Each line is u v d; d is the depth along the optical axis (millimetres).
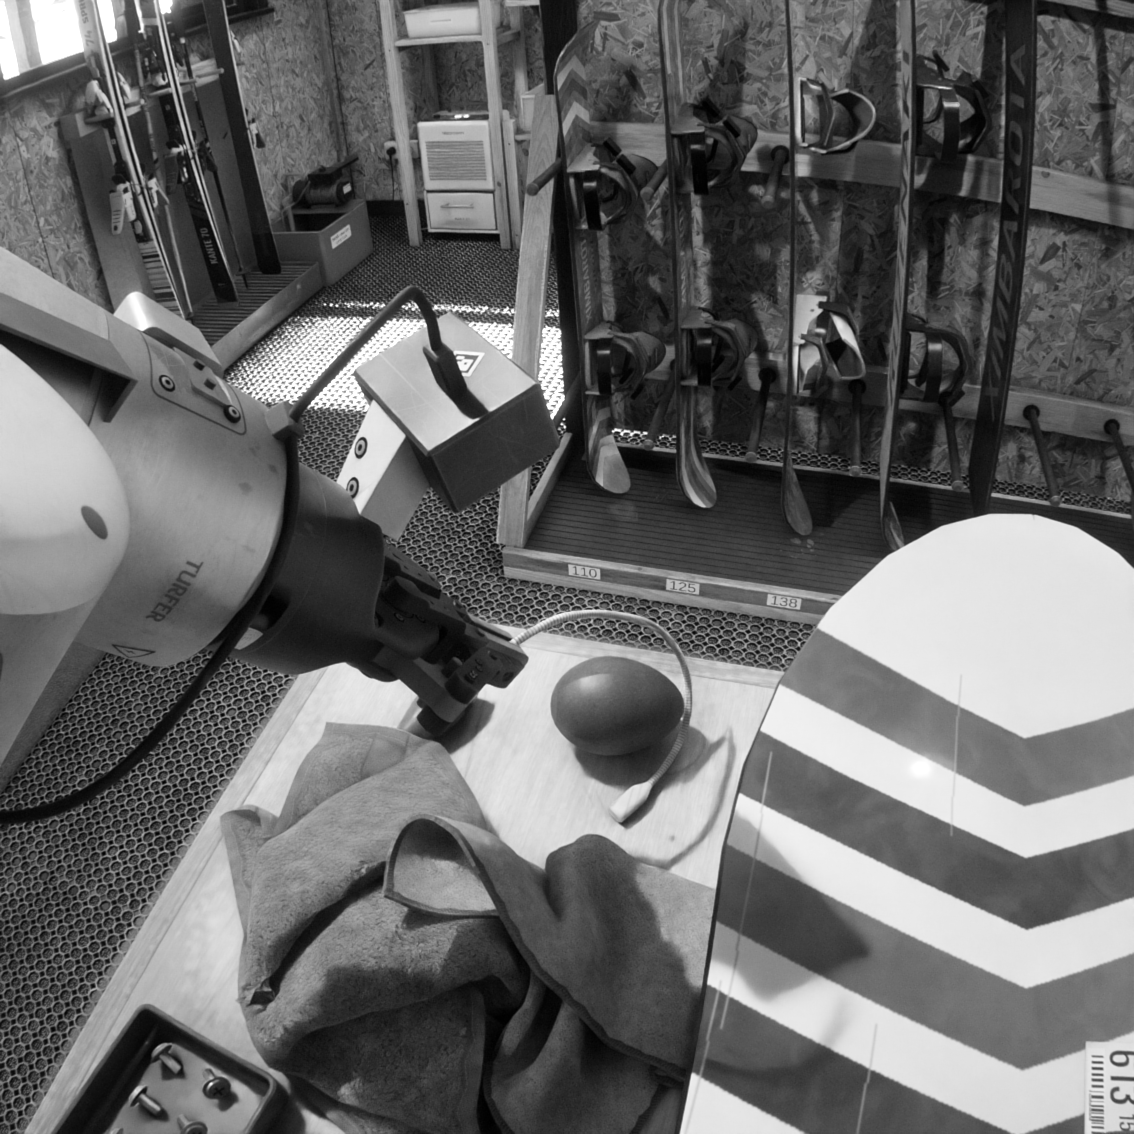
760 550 1965
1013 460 2014
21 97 2042
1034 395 1859
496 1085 359
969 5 1404
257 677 1803
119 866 1438
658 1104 360
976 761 408
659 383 2196
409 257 3642
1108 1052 280
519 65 3414
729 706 552
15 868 1420
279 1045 349
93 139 2394
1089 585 442
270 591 264
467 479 301
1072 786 389
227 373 2912
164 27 2407
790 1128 282
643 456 2282
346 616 302
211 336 2889
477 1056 356
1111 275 1646
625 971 407
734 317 2022
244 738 1675
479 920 396
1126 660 421
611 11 1645
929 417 2021
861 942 344
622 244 1989
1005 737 414
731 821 402
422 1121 340
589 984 385
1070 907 340
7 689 128
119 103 2308
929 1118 276
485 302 3210
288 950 382
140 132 2593
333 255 3413
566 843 481
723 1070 306
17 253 2248
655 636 1837
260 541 255
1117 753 395
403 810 450
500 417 293
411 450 305
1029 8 1150
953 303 1826
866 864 375
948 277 1793
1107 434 1845
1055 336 1785
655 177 1551
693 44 1645
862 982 329
